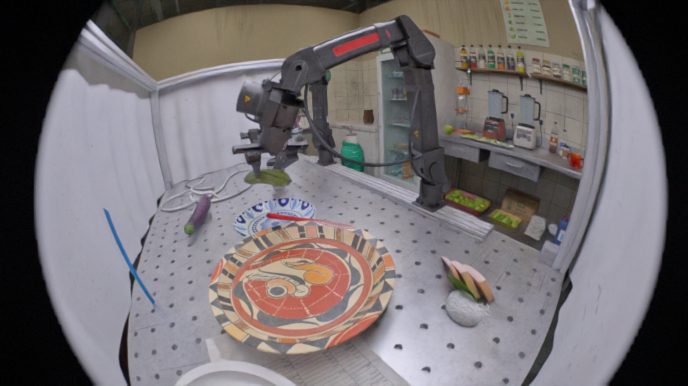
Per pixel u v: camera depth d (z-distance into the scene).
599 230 0.196
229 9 1.663
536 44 1.068
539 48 1.070
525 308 0.256
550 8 0.706
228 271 0.320
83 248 0.148
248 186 0.814
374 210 0.607
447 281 0.351
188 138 0.958
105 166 0.294
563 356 0.102
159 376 0.152
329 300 0.286
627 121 0.076
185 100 0.875
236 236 0.511
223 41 1.828
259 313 0.260
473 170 2.148
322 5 4.984
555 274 0.297
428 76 0.413
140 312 0.246
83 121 0.162
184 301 0.304
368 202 0.653
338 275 0.332
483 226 0.458
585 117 0.950
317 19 2.349
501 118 1.531
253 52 2.101
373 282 0.311
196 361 0.201
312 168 0.992
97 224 0.220
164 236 0.502
